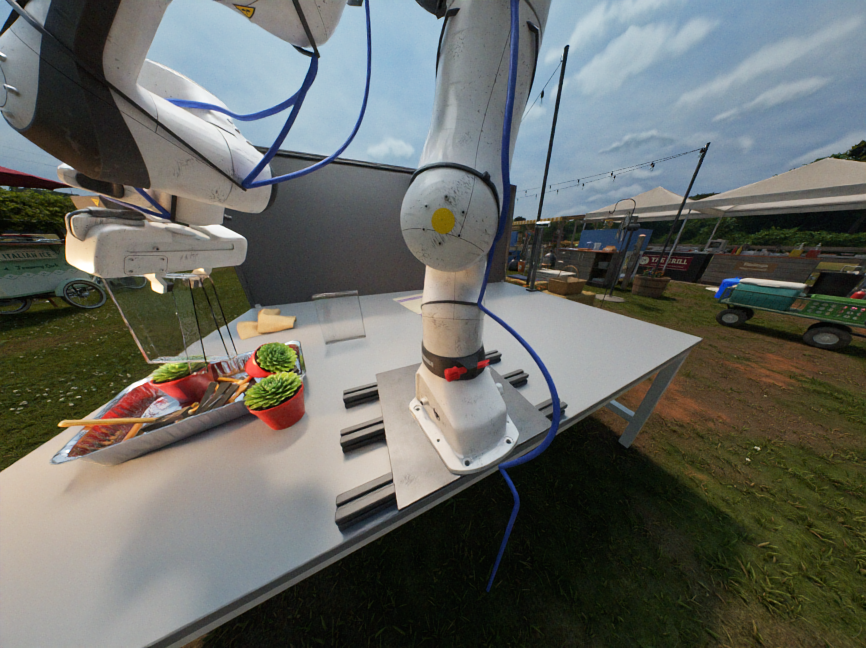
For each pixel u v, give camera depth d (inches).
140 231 9.70
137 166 6.74
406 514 10.33
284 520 9.60
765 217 1396.02
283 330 30.74
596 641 19.88
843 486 32.12
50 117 5.29
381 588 23.24
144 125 6.45
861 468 35.15
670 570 24.35
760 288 90.58
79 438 11.45
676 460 37.29
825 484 32.87
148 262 10.54
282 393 14.09
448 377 10.98
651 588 23.05
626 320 35.47
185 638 7.47
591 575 24.14
